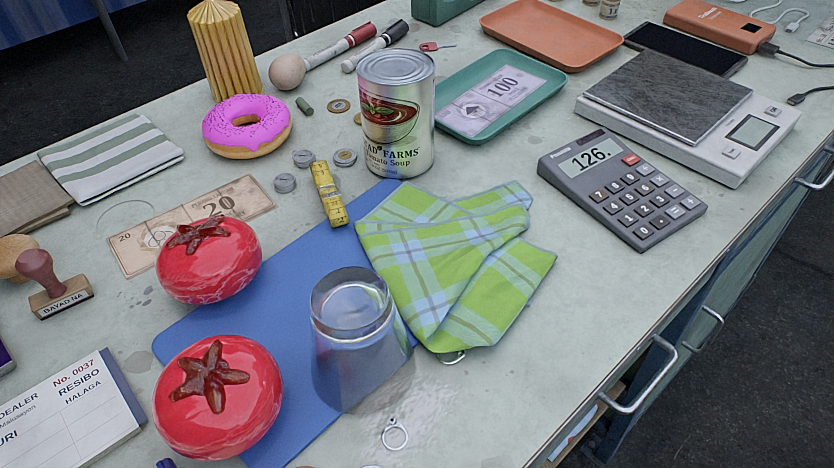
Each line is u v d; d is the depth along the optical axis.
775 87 0.722
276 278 0.522
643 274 0.520
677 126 0.621
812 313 1.429
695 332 1.001
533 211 0.580
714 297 0.897
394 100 0.547
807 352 1.354
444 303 0.473
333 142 0.669
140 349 0.480
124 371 0.466
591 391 0.442
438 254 0.521
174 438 0.374
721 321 0.837
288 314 0.494
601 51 0.787
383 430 0.422
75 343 0.486
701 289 0.739
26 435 0.423
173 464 0.404
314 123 0.696
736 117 0.641
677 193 0.571
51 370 0.468
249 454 0.410
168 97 0.744
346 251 0.543
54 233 0.578
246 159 0.651
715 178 0.599
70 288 0.506
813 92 0.712
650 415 1.257
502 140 0.662
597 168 0.599
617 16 0.864
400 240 0.536
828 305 1.444
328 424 0.425
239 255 0.477
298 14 1.736
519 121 0.687
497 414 0.431
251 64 0.711
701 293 0.743
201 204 0.600
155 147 0.663
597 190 0.574
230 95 0.714
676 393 1.291
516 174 0.620
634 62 0.714
